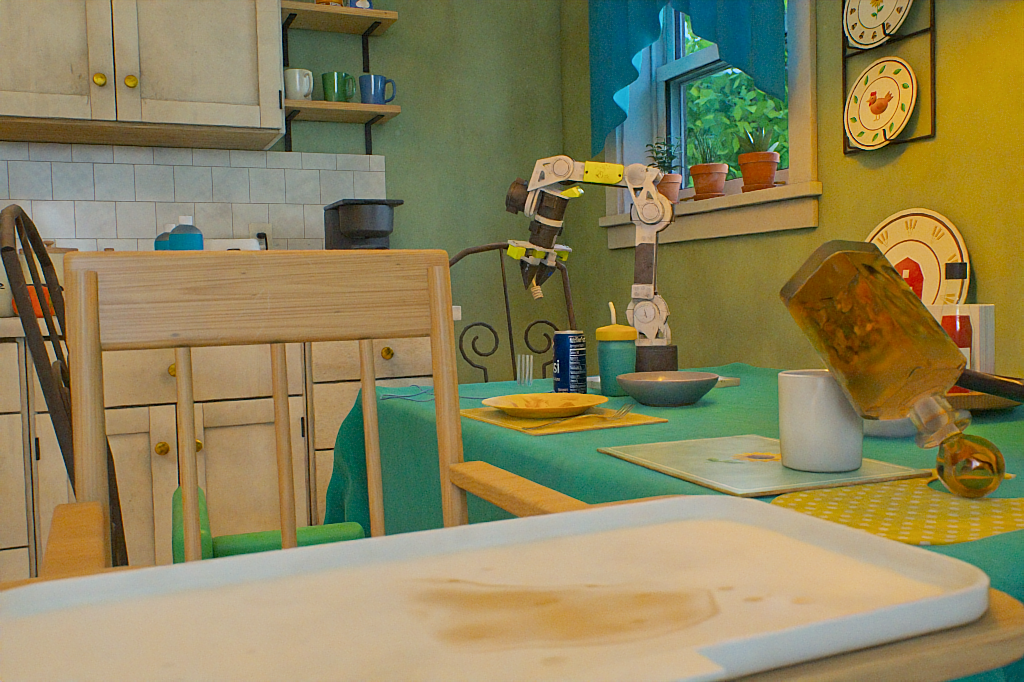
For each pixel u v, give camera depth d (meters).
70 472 1.013
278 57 2.549
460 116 3.120
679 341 2.672
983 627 0.400
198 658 0.379
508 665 0.364
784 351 2.264
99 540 0.662
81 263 0.820
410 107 3.049
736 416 1.389
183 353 0.841
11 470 2.058
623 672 0.322
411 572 0.490
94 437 0.802
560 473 1.016
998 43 1.697
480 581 0.471
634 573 0.478
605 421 1.338
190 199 2.776
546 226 1.877
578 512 0.561
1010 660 0.398
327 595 0.455
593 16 2.901
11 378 2.052
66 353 2.094
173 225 2.510
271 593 0.461
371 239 2.796
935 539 0.681
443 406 0.933
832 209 2.096
